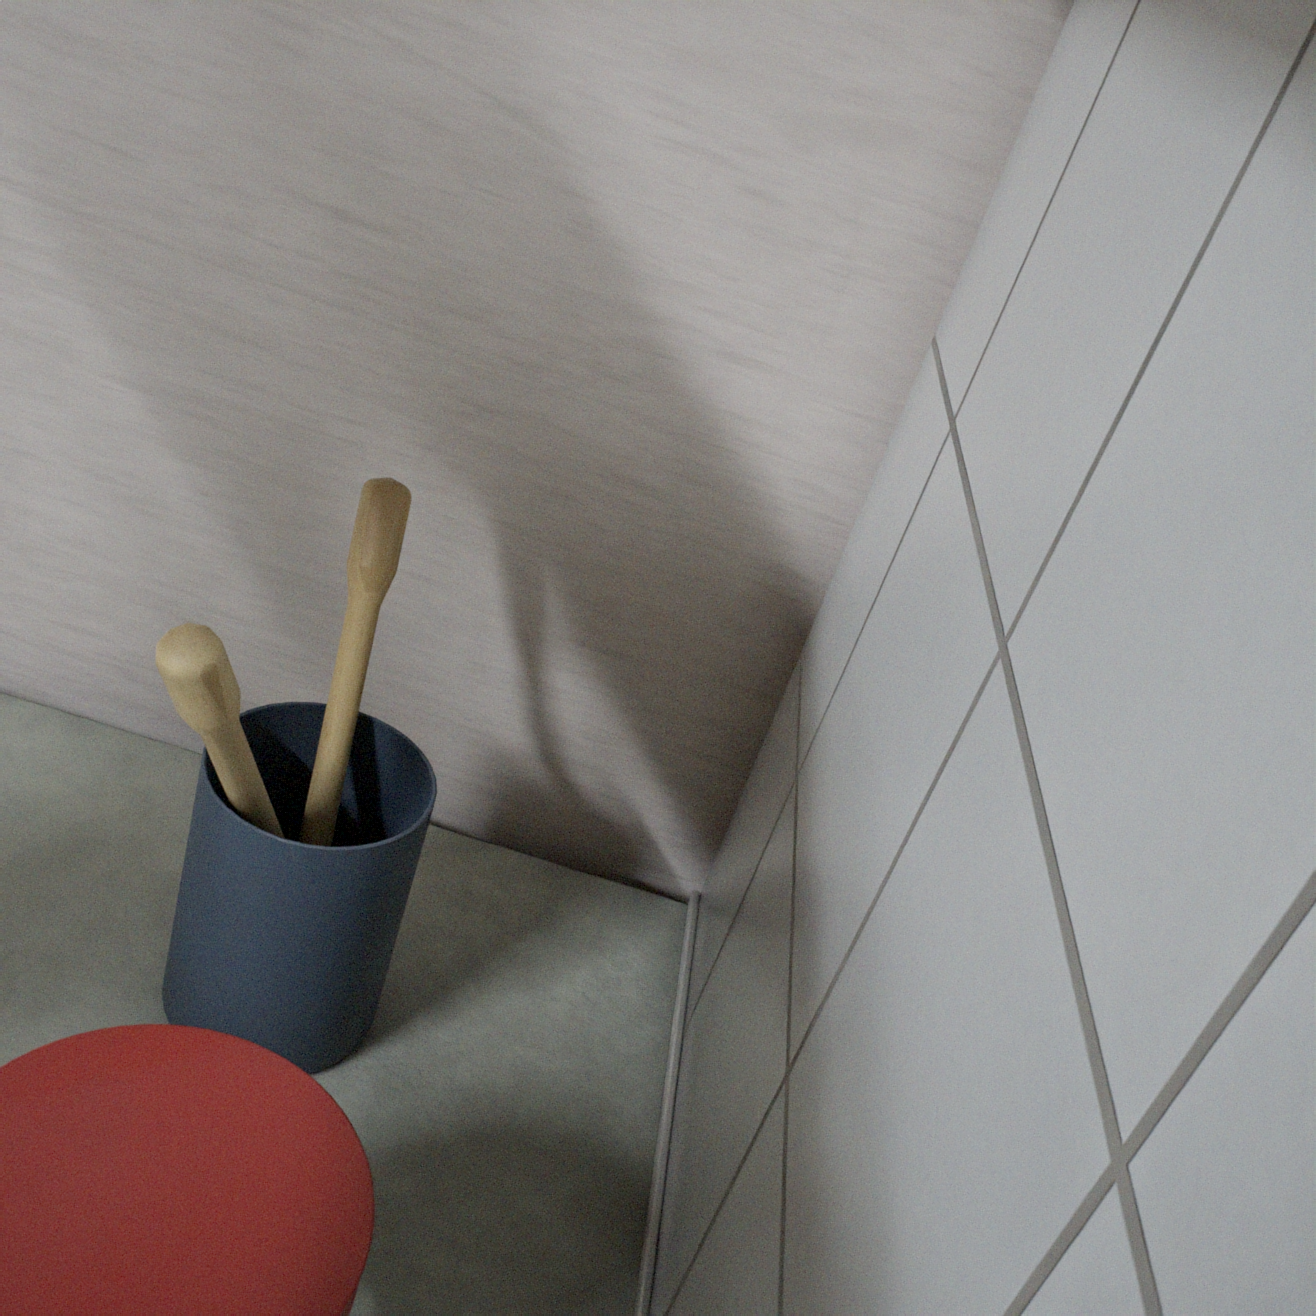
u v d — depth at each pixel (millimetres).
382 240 410
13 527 468
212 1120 266
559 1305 351
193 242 415
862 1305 203
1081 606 206
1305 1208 111
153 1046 275
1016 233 328
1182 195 219
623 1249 370
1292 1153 115
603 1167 390
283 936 351
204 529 462
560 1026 428
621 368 422
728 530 444
